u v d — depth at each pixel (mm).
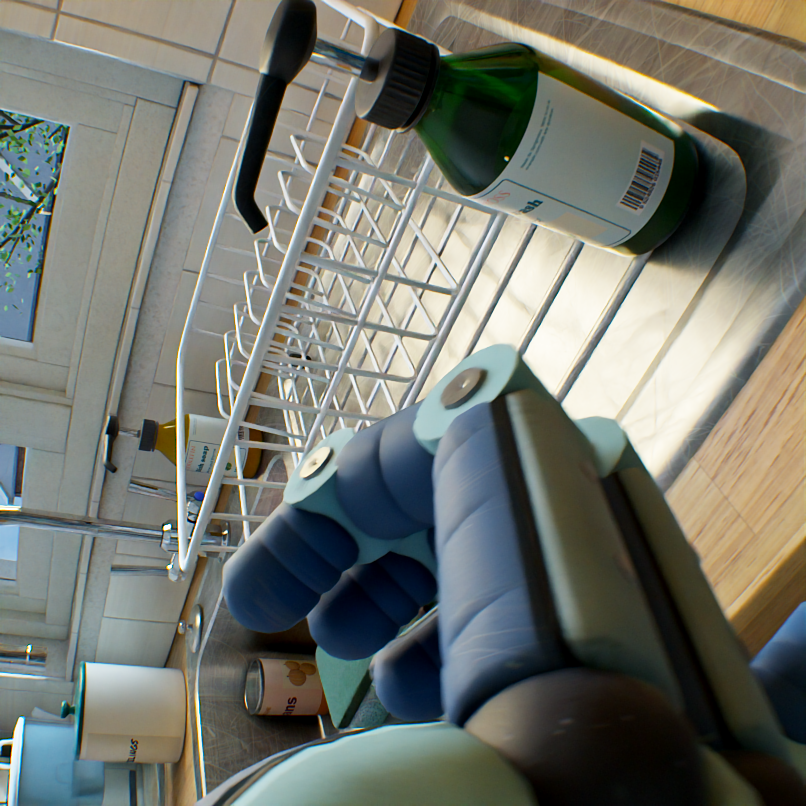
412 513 70
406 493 69
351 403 567
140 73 668
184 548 469
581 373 316
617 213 256
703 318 247
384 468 70
